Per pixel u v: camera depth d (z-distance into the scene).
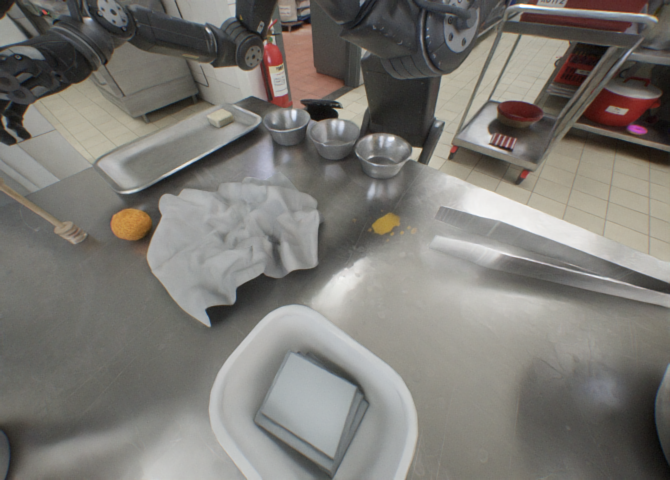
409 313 0.249
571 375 0.210
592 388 0.204
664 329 0.232
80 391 0.214
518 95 2.527
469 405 0.199
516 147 1.653
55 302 0.269
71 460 0.186
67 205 0.369
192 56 0.514
